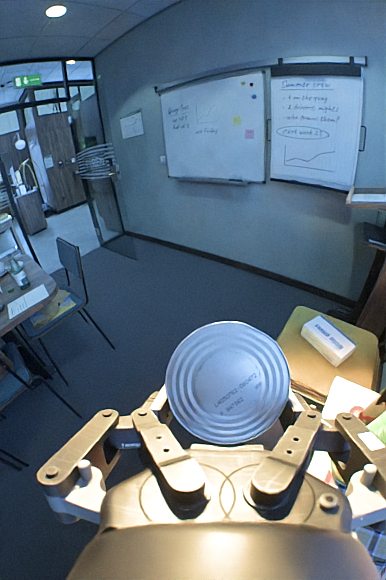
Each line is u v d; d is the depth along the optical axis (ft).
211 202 6.780
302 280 6.223
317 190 4.608
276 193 5.326
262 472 0.182
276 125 4.132
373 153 3.319
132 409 3.832
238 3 2.570
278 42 2.920
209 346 0.427
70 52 4.620
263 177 5.250
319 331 2.517
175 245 8.955
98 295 6.885
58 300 4.206
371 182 3.684
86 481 0.199
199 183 6.639
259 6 2.445
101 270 8.200
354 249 4.744
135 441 0.327
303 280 6.201
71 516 0.166
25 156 15.893
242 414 0.391
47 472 0.173
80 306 4.124
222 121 4.944
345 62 2.451
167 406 0.423
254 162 5.153
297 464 0.194
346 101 2.924
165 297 6.548
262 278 6.975
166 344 5.118
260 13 2.572
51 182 16.198
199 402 0.401
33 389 4.088
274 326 5.306
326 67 2.662
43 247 11.246
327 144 3.718
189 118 5.410
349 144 3.425
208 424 0.390
